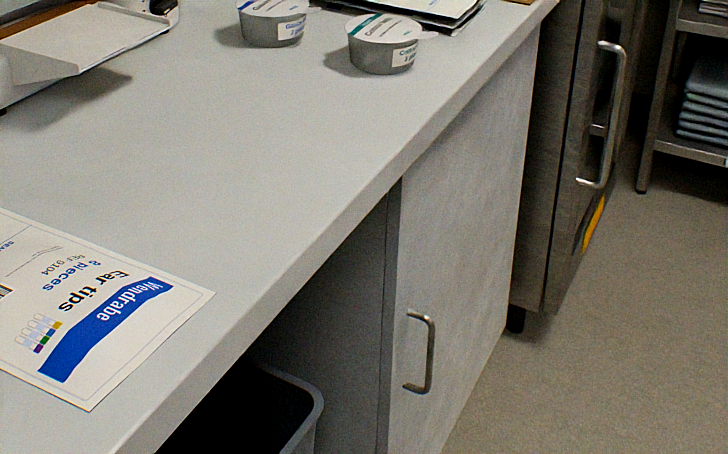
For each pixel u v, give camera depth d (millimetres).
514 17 1228
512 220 1659
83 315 625
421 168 1105
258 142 880
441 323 1347
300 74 1032
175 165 835
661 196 2465
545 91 1654
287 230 744
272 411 1152
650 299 2057
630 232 2300
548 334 1934
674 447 1674
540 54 1632
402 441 1284
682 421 1732
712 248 2251
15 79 908
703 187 2518
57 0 1035
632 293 2074
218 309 652
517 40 1212
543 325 1960
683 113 2378
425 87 1010
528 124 1611
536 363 1853
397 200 1063
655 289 2091
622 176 2555
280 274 692
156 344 615
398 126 921
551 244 1770
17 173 815
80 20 978
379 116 941
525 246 1800
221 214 763
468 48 1120
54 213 758
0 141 867
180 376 591
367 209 831
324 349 1212
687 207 2419
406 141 893
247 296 666
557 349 1893
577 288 2082
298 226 750
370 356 1176
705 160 2352
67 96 960
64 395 573
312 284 1179
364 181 820
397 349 1171
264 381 1141
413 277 1170
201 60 1059
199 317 643
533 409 1740
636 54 2125
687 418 1739
